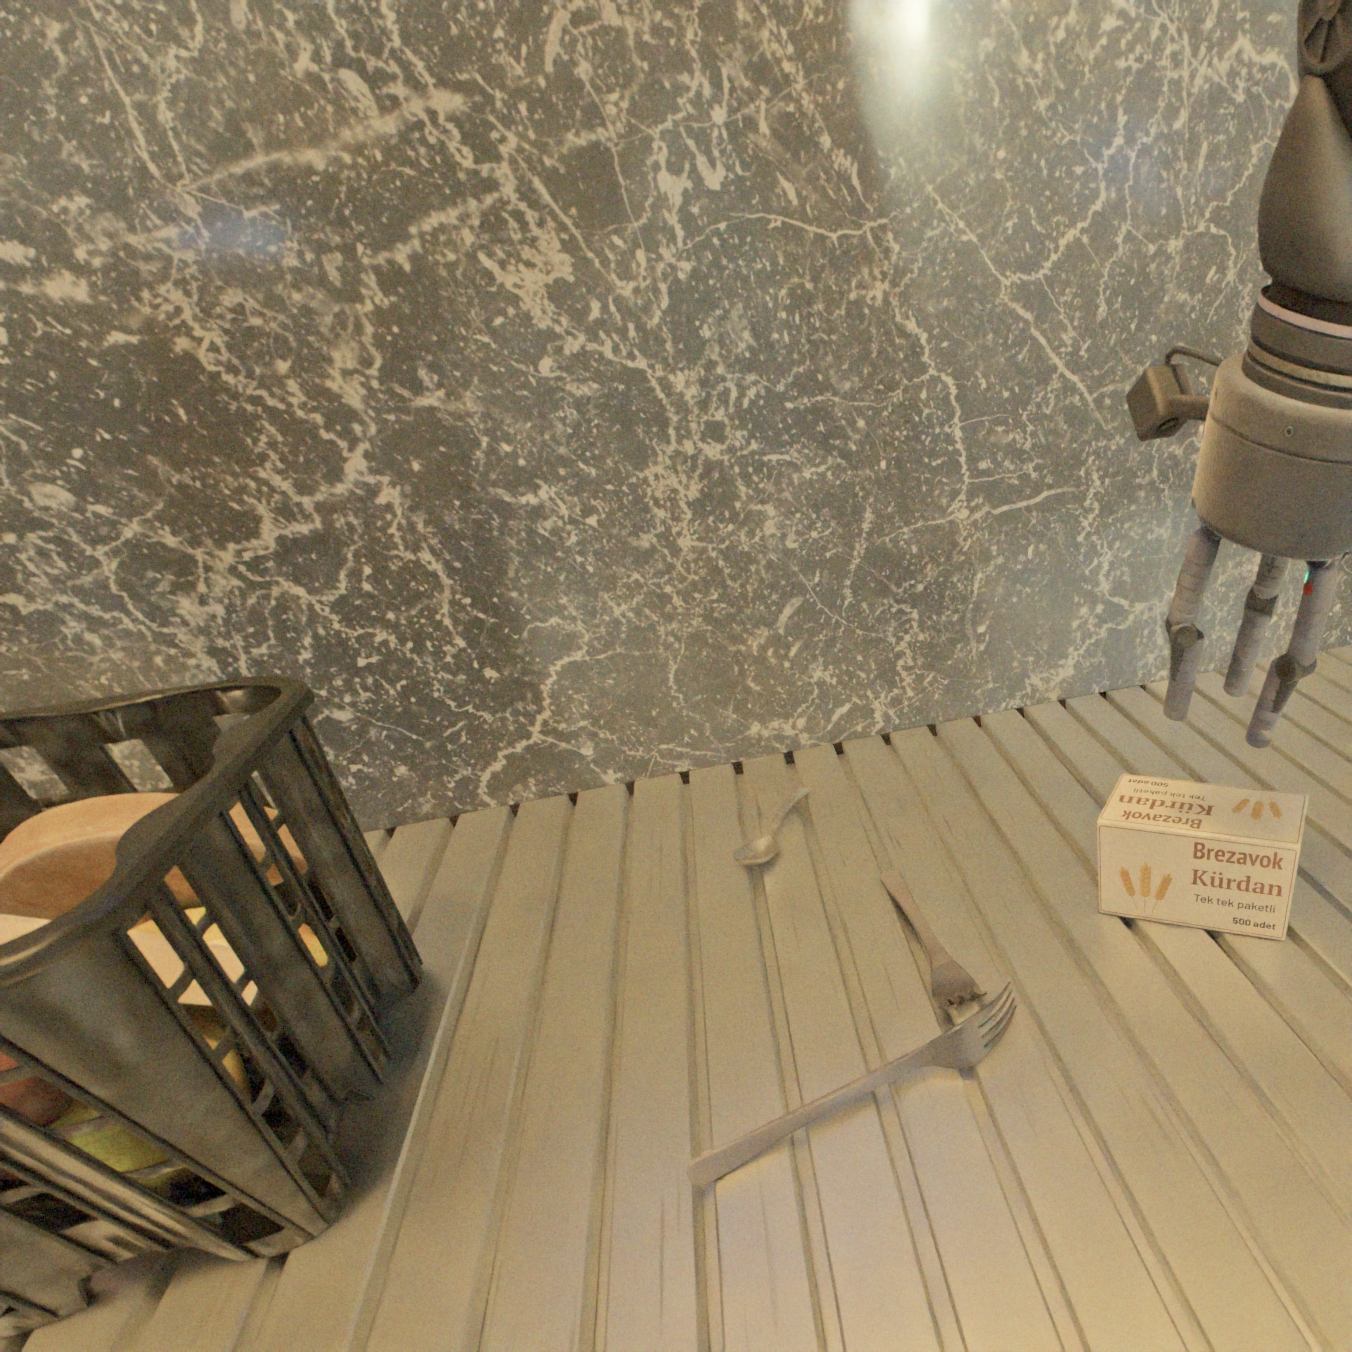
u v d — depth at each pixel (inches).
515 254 20.00
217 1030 15.20
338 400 20.33
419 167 18.66
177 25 16.44
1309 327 11.47
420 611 23.37
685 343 22.13
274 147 17.75
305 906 15.58
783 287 22.21
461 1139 16.38
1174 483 29.29
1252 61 23.15
